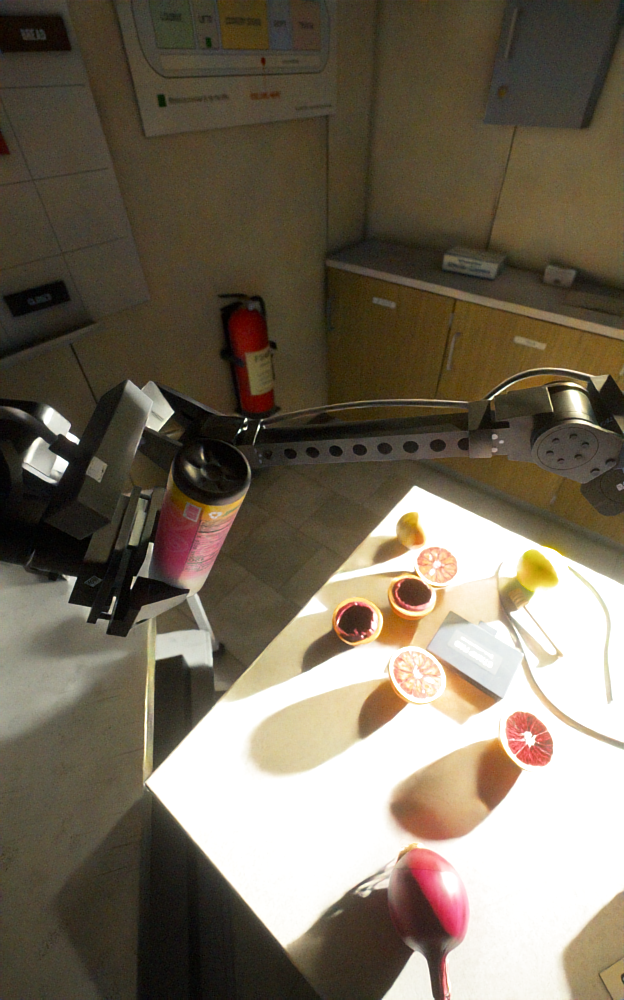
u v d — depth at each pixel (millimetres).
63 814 554
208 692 1261
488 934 415
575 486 1746
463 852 458
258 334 1564
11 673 684
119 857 524
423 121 1662
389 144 1781
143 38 1041
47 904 495
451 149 1658
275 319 1834
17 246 1020
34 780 581
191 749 529
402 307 1770
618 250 1521
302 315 1961
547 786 499
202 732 542
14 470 299
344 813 482
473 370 1734
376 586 691
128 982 452
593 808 484
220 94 1240
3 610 763
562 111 1335
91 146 1049
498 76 1380
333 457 476
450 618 631
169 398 534
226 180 1381
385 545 749
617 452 376
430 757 520
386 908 428
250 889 439
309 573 1806
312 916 424
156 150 1180
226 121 1288
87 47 974
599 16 1184
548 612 656
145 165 1175
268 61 1309
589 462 389
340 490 2154
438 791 496
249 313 1537
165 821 961
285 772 511
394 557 731
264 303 1608
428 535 700
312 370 2210
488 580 697
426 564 674
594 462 388
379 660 605
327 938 414
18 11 858
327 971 399
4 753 604
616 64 1282
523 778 504
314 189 1689
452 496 2117
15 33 860
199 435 499
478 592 681
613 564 1824
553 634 630
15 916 488
